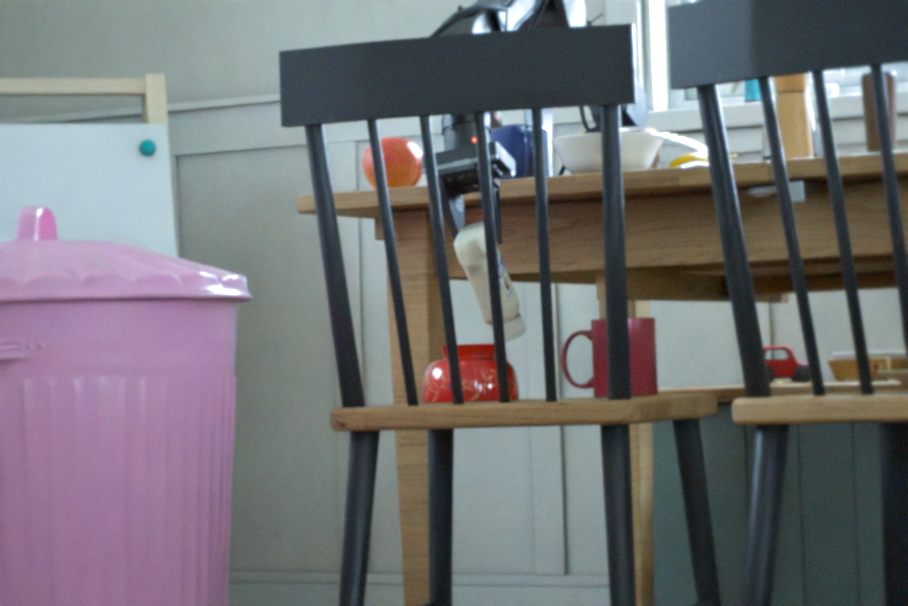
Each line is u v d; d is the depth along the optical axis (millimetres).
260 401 5070
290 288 5040
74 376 2697
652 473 4087
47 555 2694
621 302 2889
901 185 3145
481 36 2881
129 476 2726
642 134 3368
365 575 2994
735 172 3150
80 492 2700
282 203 5052
